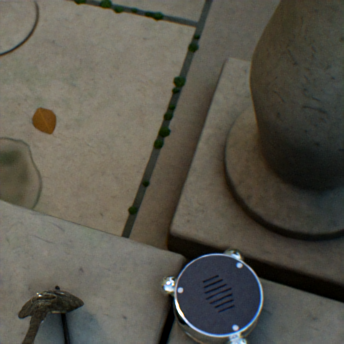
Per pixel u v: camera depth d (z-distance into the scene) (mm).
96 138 1374
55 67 1463
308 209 1085
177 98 1387
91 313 650
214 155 1210
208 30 1447
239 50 1414
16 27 1526
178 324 623
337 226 1084
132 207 1294
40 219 700
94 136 1376
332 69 795
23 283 673
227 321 587
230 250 631
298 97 859
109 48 1464
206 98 1376
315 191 1068
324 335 607
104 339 637
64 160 1363
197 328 588
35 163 1370
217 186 1184
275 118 916
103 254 674
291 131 905
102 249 676
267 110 925
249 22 1440
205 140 1225
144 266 662
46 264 678
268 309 625
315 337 608
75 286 664
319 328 610
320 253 1105
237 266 608
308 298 624
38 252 685
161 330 636
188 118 1362
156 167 1326
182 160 1324
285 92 874
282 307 624
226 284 606
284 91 875
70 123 1398
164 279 629
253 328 609
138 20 1485
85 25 1500
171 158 1330
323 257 1101
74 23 1507
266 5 1453
